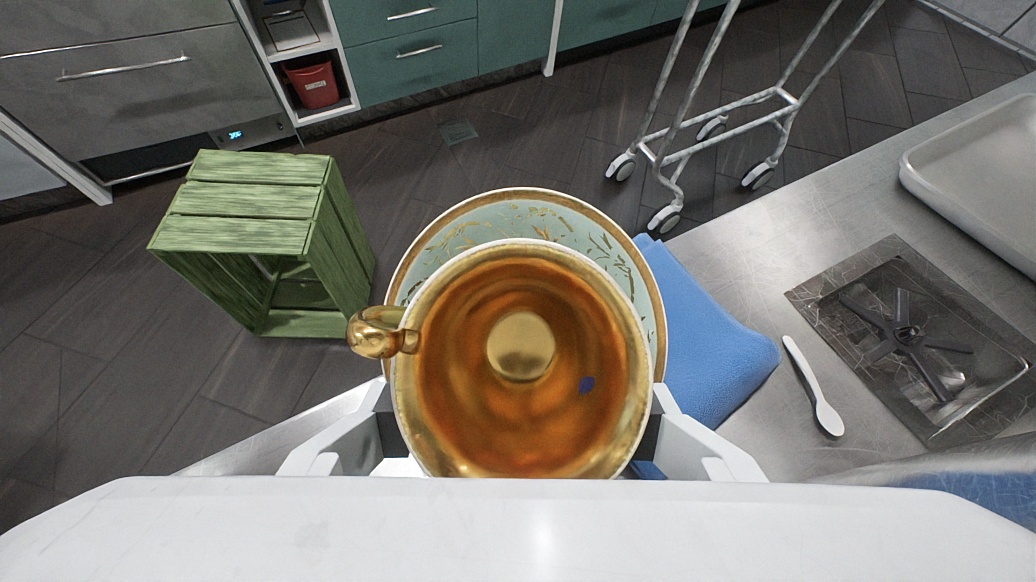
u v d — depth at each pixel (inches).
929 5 97.00
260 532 2.91
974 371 14.92
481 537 2.85
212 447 43.93
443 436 4.68
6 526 40.12
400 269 6.59
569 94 76.36
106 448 43.51
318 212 37.26
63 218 57.16
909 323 16.06
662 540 2.82
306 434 11.42
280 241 35.42
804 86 81.03
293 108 63.77
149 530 2.96
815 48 87.59
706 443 4.06
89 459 42.98
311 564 2.70
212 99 54.50
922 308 15.53
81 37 44.95
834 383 12.97
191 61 50.43
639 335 4.22
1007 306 14.70
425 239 6.54
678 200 56.91
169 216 36.10
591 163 67.74
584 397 5.28
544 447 5.05
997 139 18.96
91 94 48.80
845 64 85.08
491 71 71.79
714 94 78.58
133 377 47.14
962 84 82.68
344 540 2.84
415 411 4.50
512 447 5.13
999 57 87.40
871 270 15.52
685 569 2.64
